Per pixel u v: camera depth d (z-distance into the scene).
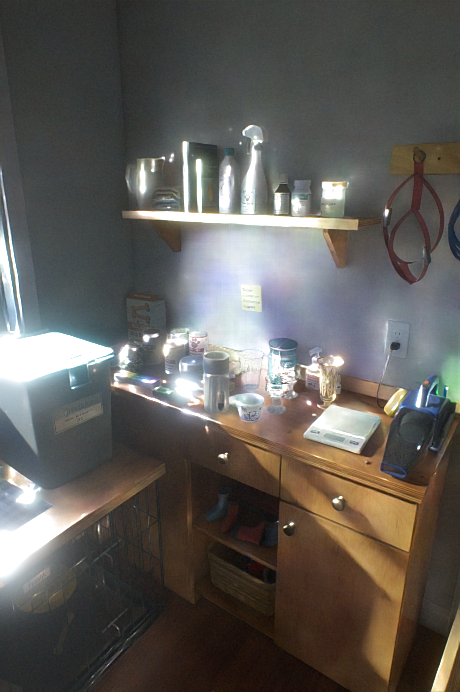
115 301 2.012
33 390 1.589
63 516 1.261
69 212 1.742
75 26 1.624
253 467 1.359
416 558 1.248
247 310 1.763
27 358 1.349
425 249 1.270
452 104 1.209
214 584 1.717
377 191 1.375
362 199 1.406
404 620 1.286
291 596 1.409
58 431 1.328
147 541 1.816
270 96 1.488
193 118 1.676
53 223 1.696
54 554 1.942
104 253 1.914
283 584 1.416
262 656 1.554
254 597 1.598
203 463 1.480
